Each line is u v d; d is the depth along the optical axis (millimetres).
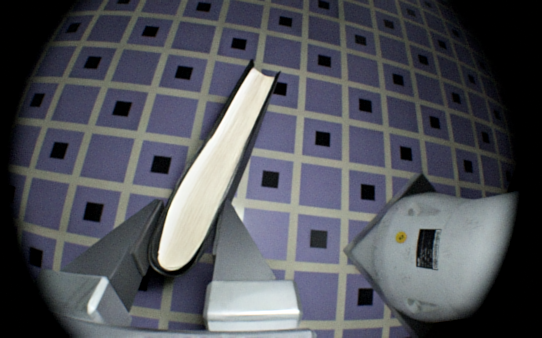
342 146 283
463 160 311
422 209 227
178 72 274
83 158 232
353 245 239
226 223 88
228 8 312
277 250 240
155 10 294
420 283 183
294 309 55
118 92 256
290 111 284
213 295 57
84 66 258
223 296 57
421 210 228
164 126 255
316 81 301
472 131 330
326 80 304
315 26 328
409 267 193
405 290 197
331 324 229
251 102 108
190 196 93
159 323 205
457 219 171
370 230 243
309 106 290
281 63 300
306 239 248
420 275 183
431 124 317
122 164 237
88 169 230
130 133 247
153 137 250
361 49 331
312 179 266
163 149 248
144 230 85
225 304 55
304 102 290
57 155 227
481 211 153
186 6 303
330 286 239
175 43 284
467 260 144
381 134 297
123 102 254
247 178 254
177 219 91
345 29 336
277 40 309
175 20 294
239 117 105
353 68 318
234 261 71
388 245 218
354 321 233
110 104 251
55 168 224
